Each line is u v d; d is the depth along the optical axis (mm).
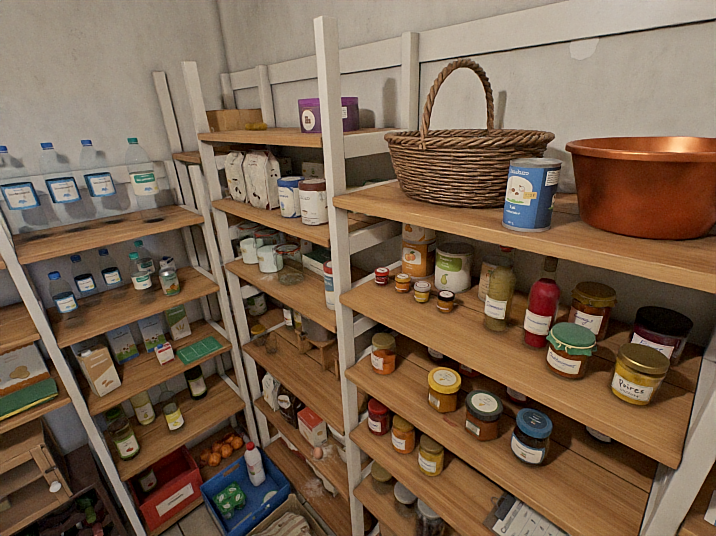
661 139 633
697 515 547
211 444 2137
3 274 1340
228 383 2014
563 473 773
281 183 1116
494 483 1038
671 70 643
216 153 1516
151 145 1568
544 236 562
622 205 525
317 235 987
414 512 1254
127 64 1435
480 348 753
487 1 821
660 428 554
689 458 505
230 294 1642
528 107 828
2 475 1345
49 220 1392
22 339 1151
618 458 800
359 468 1332
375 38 1066
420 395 999
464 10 862
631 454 807
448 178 706
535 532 907
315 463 1532
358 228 1030
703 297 710
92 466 1541
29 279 1357
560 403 613
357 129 1058
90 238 1245
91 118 1400
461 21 875
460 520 945
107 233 1292
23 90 1251
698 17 592
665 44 638
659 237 522
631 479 755
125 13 1389
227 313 1664
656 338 664
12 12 1186
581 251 515
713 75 609
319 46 766
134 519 1607
